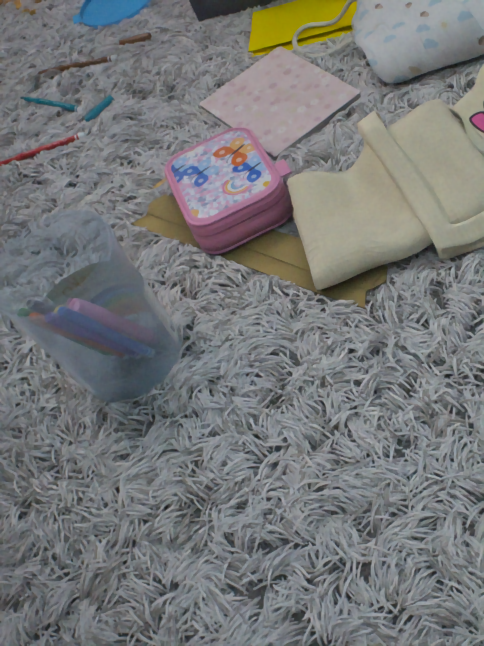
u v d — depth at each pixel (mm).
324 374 822
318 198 922
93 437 844
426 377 787
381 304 851
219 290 923
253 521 742
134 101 1185
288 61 1135
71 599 741
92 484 813
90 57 1291
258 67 1144
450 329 808
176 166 994
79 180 1104
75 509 793
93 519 785
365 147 926
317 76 1100
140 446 825
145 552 755
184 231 999
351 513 729
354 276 889
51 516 800
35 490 824
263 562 718
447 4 1025
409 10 1052
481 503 708
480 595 661
